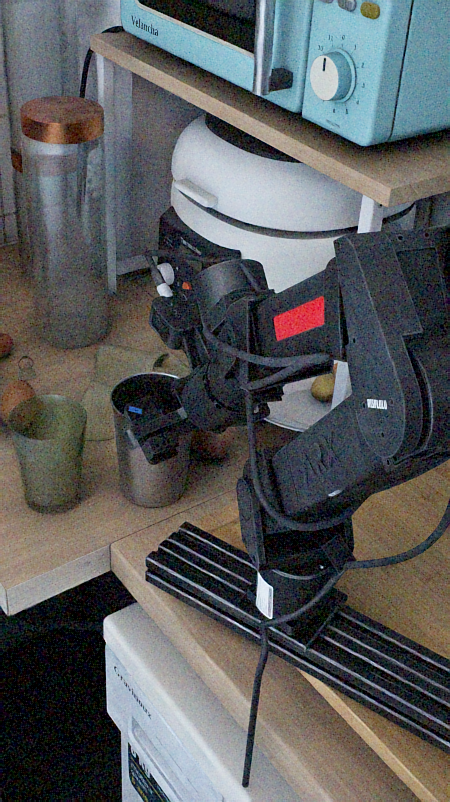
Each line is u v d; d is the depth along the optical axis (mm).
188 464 1060
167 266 1235
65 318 1299
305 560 733
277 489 719
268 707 804
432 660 751
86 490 1015
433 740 718
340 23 827
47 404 1085
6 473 1030
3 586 899
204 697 893
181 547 839
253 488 716
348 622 785
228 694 830
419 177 842
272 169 1095
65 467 1044
